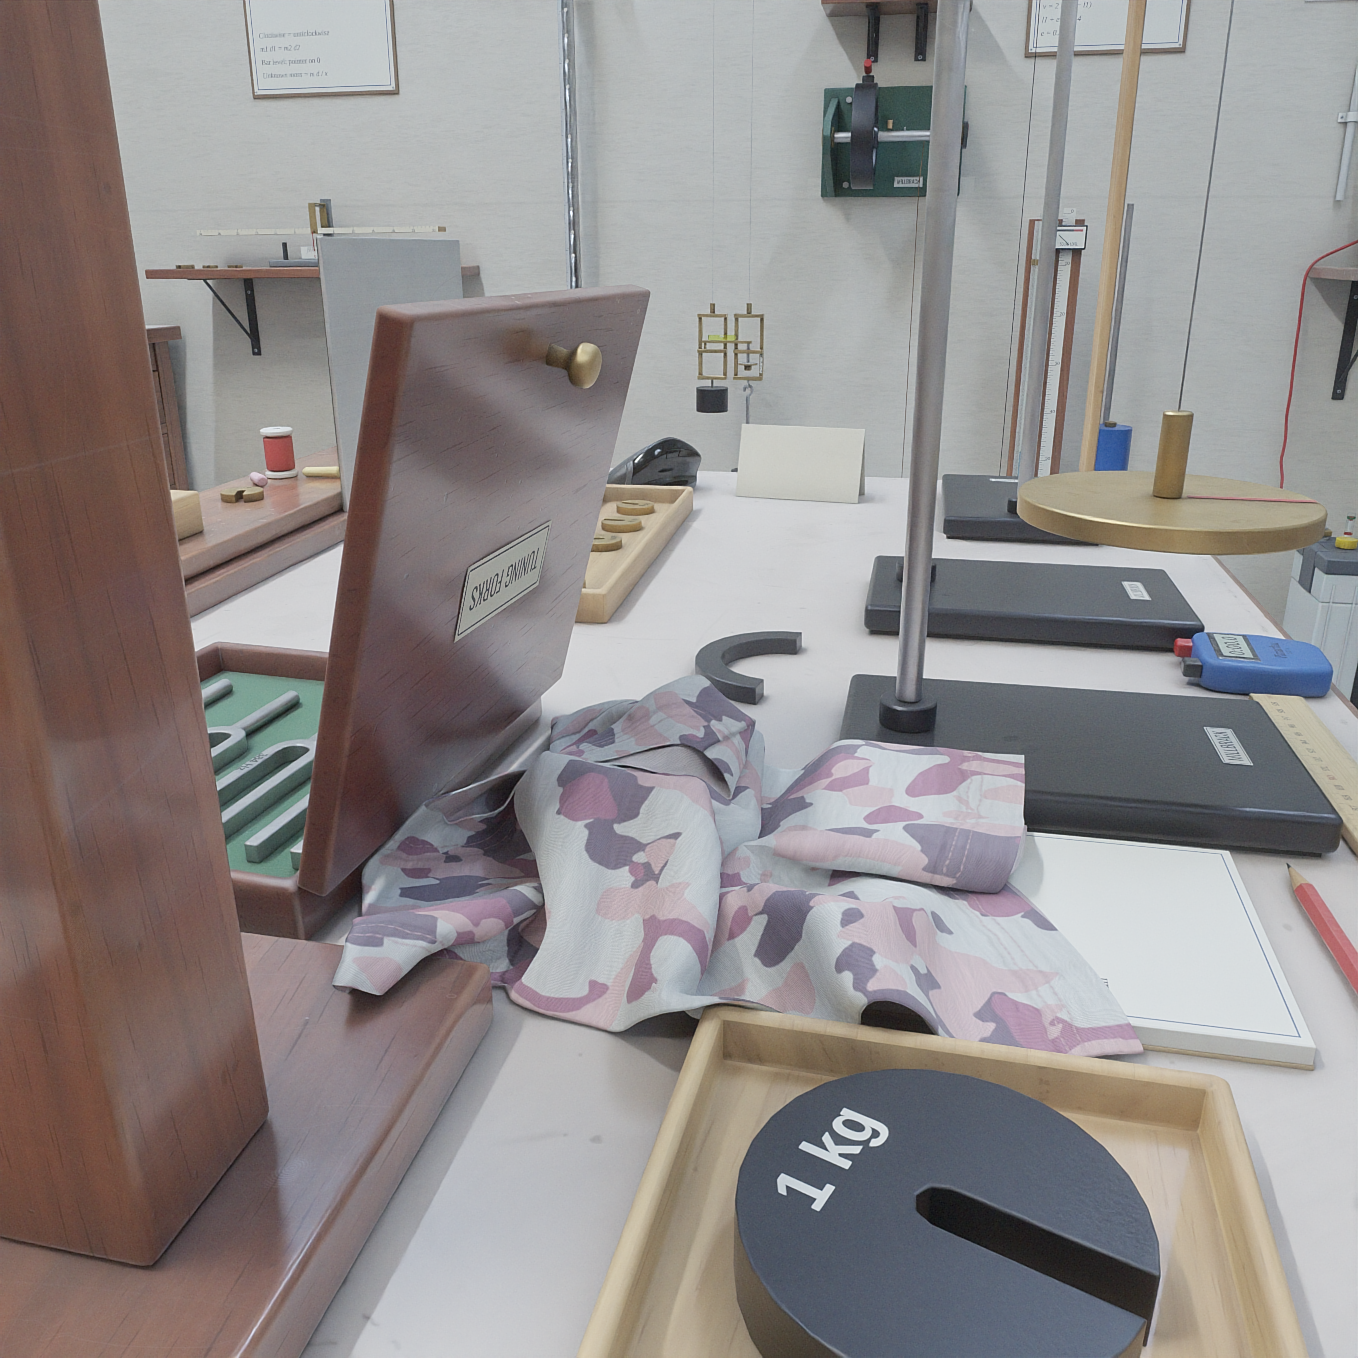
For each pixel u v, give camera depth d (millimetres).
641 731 466
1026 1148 268
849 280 2567
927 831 410
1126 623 677
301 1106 289
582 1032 351
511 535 439
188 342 2946
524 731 571
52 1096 228
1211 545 419
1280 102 2281
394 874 431
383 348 312
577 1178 295
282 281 2839
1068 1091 306
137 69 2734
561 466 468
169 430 2938
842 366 2633
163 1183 242
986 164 2431
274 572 849
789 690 624
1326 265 2362
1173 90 2313
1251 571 2598
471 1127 313
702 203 2576
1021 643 697
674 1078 331
